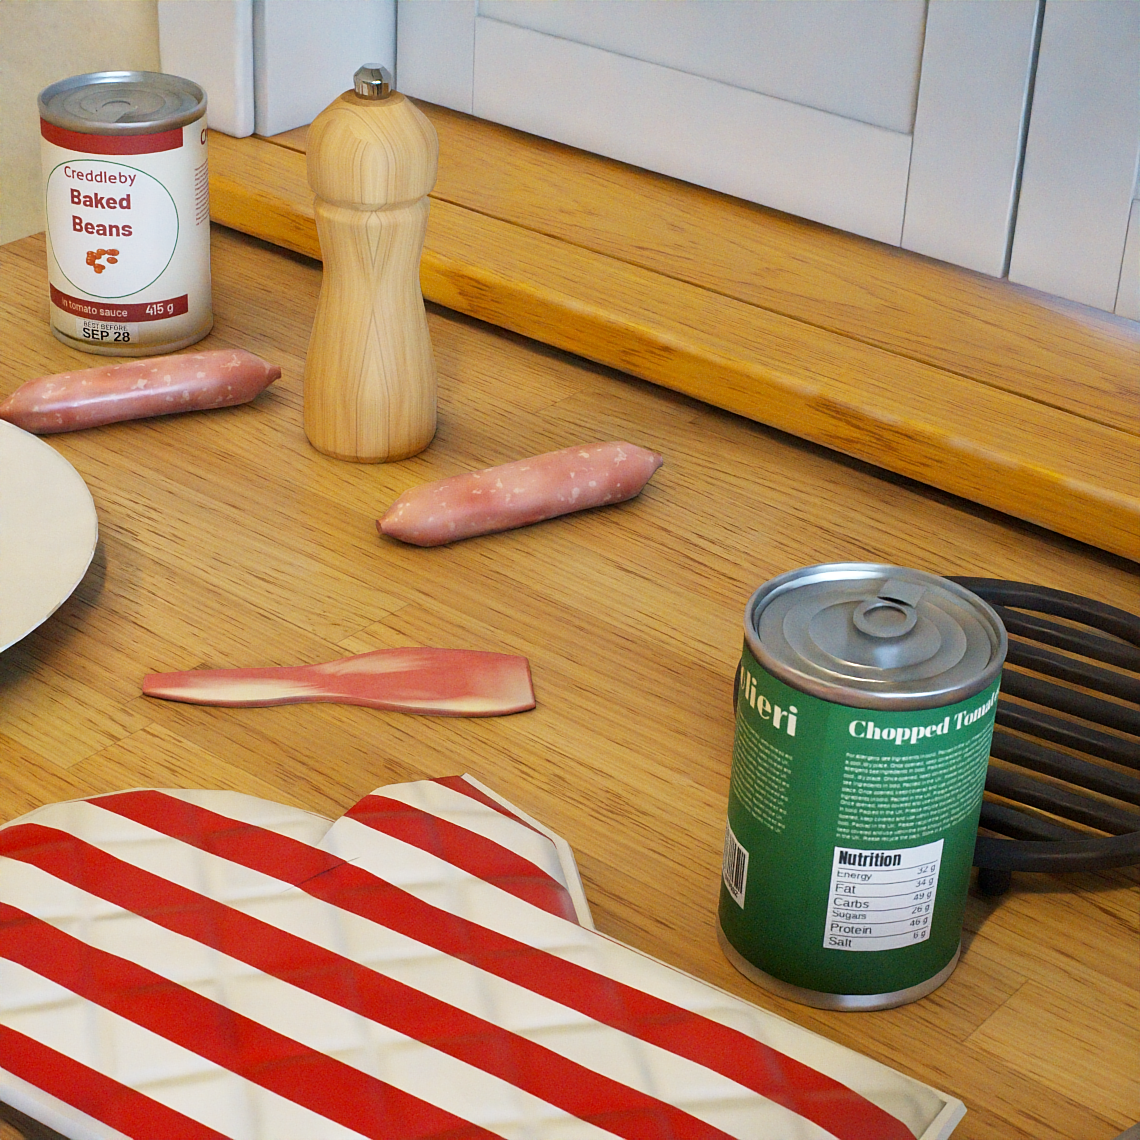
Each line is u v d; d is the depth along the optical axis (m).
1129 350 1.061
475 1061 0.639
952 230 1.123
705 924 0.743
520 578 0.928
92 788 0.792
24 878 0.702
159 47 1.264
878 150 1.134
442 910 0.700
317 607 0.902
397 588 0.917
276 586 0.914
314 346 0.999
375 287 0.977
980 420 0.991
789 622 0.694
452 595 0.914
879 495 1.003
